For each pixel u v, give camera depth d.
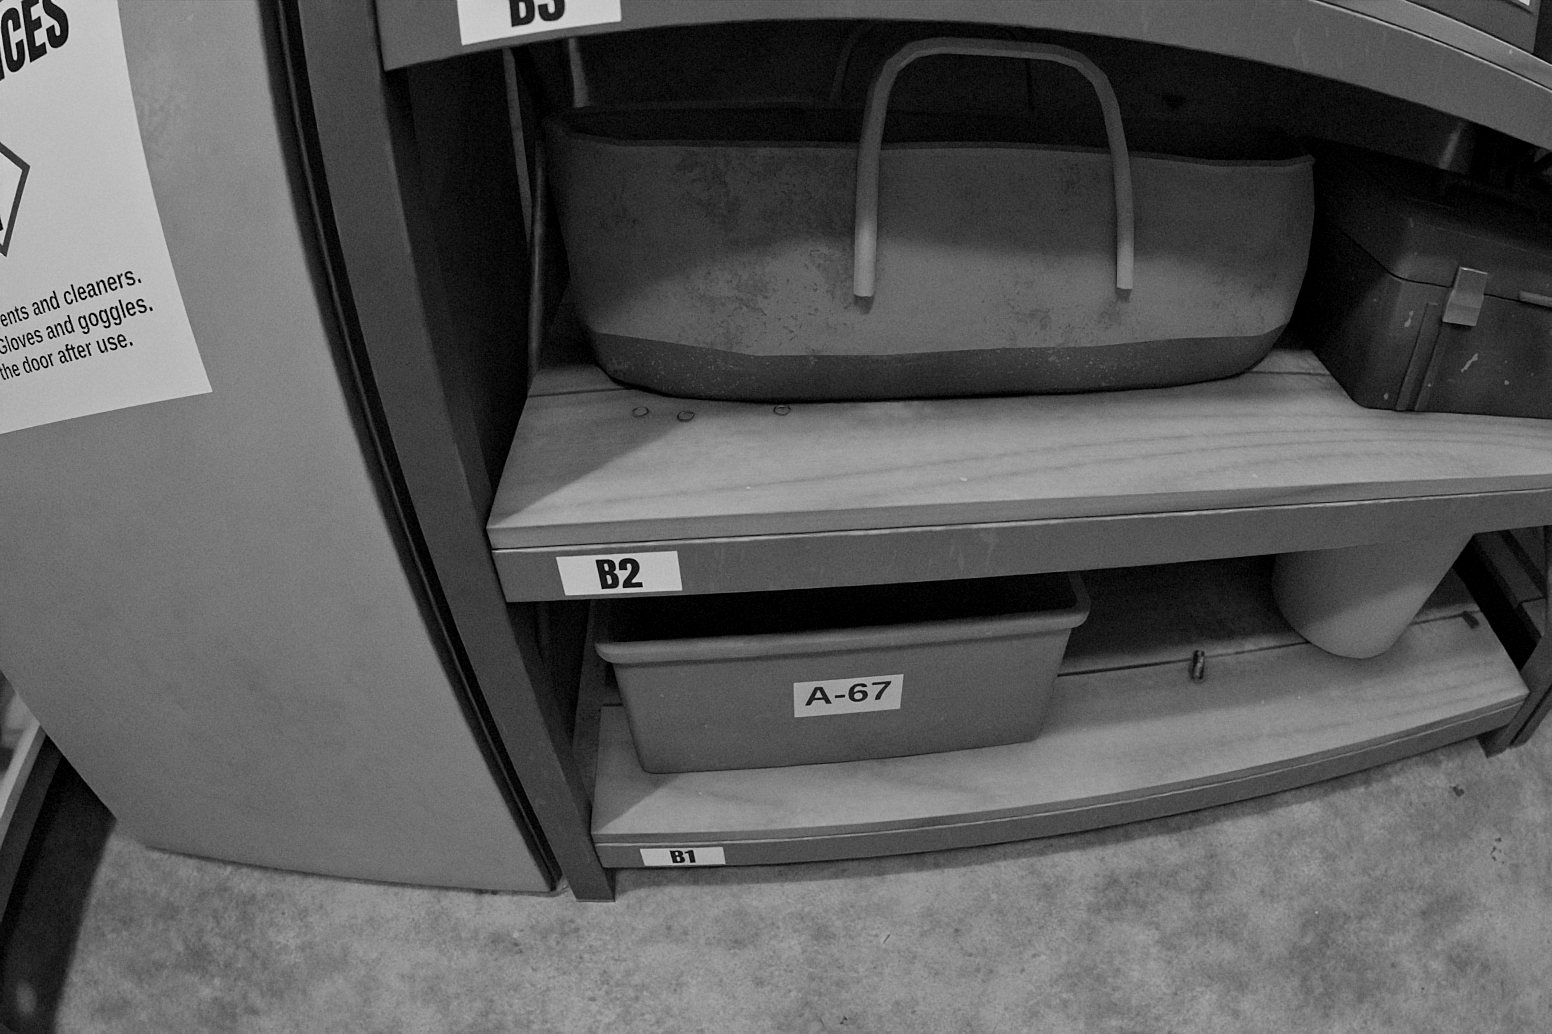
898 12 0.349
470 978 0.750
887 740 0.787
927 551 0.553
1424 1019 0.614
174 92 0.324
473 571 0.539
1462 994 0.621
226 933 0.749
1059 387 0.609
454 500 0.503
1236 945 0.739
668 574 0.553
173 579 0.531
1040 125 0.659
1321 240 0.632
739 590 0.565
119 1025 0.625
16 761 0.646
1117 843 0.854
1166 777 0.767
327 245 0.419
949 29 0.753
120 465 0.465
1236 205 0.536
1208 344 0.602
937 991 0.744
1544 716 0.817
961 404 0.613
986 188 0.527
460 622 0.567
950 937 0.788
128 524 0.496
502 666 0.595
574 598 0.563
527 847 0.757
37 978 0.635
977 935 0.788
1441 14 0.354
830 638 0.682
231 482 0.482
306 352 0.432
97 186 0.345
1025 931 0.786
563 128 0.537
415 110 0.533
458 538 0.522
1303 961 0.708
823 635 0.684
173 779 0.699
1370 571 0.763
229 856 0.795
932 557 0.556
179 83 0.322
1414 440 0.580
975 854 0.860
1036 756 0.799
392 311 0.423
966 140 0.680
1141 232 0.541
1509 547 0.957
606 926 0.806
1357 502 0.551
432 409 0.463
